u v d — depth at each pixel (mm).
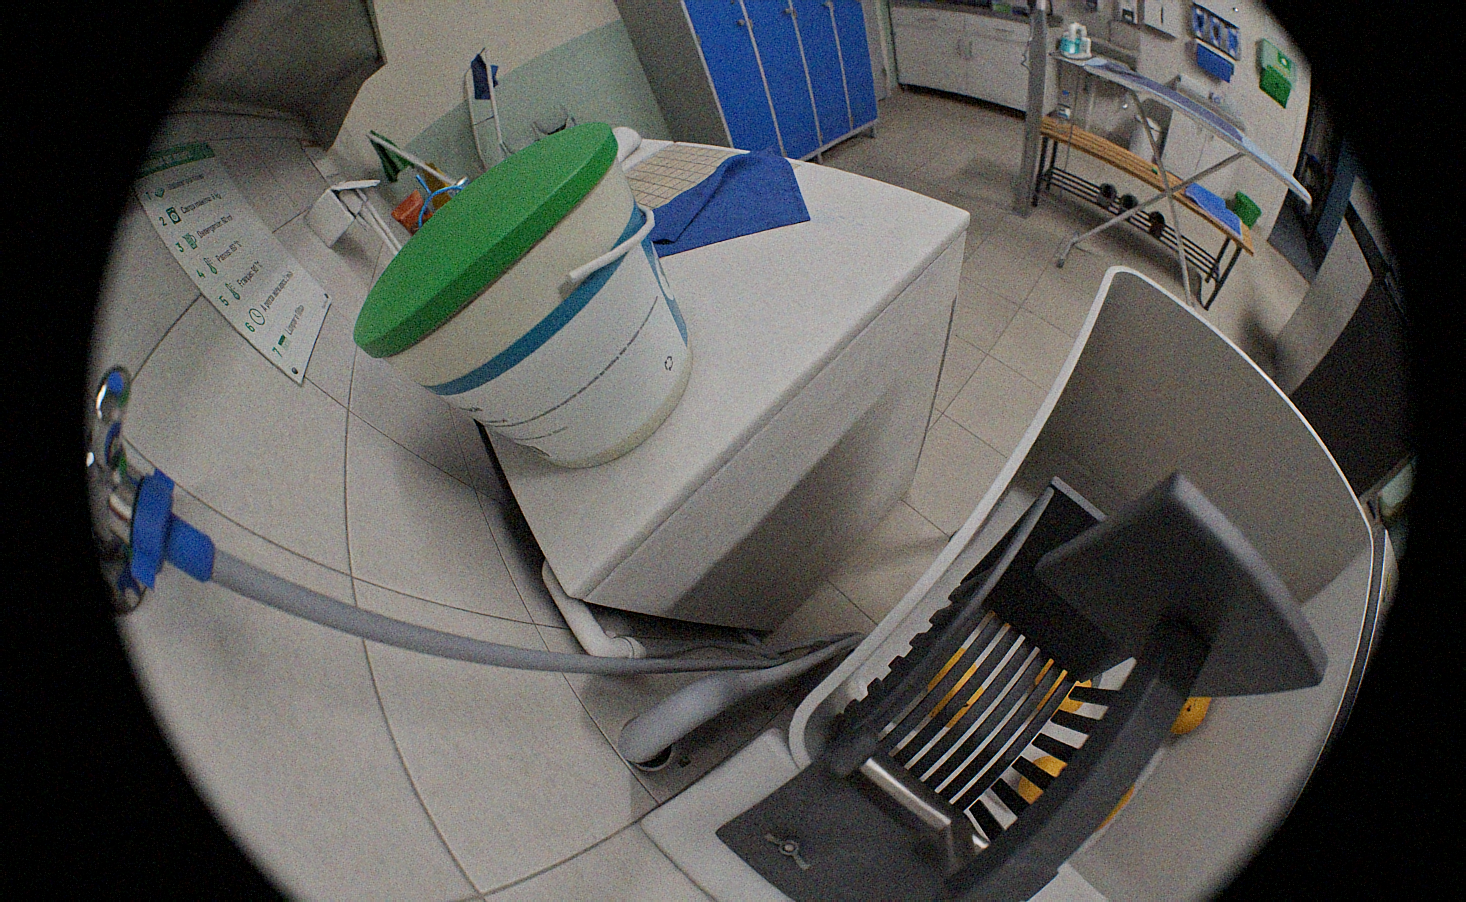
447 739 122
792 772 164
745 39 1250
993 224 1538
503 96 1157
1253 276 968
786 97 1587
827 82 1654
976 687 240
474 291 157
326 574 125
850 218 414
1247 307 928
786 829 140
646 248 257
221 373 93
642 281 252
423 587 199
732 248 433
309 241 272
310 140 348
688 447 316
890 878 109
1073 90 1731
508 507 426
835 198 441
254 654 52
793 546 595
